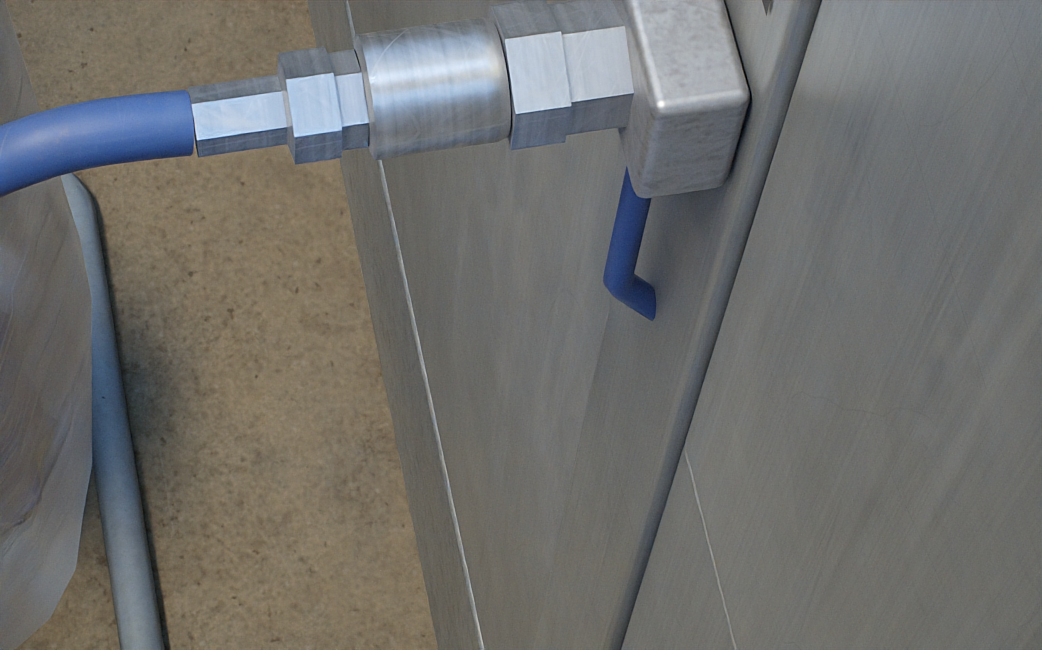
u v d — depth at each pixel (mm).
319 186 1641
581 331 834
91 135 557
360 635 1515
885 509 523
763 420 613
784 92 546
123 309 1595
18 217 1128
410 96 561
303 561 1533
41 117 559
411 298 1293
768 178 574
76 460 1354
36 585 1347
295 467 1558
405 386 1365
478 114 565
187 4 1692
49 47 1671
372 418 1575
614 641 852
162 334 1590
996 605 463
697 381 673
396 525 1546
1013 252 426
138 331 1590
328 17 1465
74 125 557
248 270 1612
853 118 503
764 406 609
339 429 1570
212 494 1547
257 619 1516
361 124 565
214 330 1593
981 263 443
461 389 1155
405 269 1299
